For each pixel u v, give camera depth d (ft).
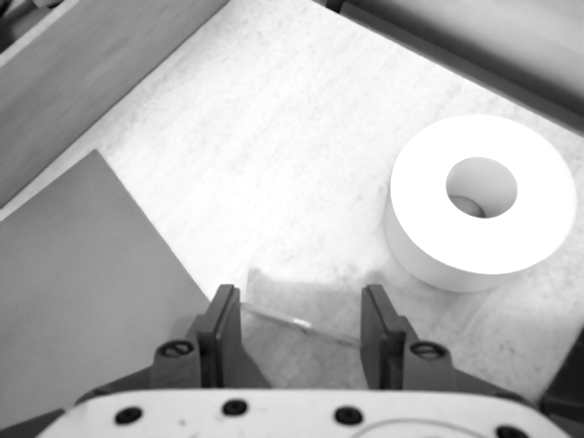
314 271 0.619
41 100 0.678
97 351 0.625
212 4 0.812
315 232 0.640
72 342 0.636
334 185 0.662
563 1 0.750
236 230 0.662
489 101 0.669
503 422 0.237
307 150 0.692
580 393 0.506
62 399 0.608
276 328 0.598
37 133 0.709
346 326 0.584
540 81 0.800
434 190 0.497
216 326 0.401
